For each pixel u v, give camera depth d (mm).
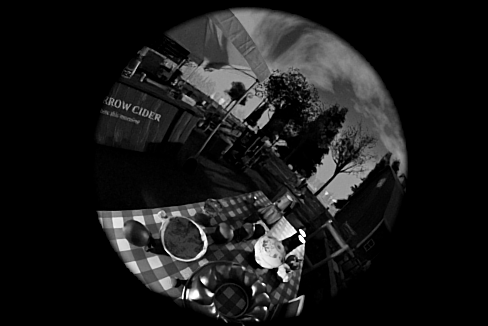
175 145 1576
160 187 1146
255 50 917
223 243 315
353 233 2946
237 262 280
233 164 3557
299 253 524
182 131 1491
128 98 624
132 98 664
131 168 925
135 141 1015
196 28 1153
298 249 556
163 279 110
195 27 1112
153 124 1085
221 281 177
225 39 1240
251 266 293
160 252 159
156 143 1295
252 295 176
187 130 1541
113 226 103
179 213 290
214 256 253
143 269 96
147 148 1226
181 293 107
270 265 273
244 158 3512
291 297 219
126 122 772
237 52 1399
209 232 316
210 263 221
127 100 628
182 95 1390
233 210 497
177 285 110
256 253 308
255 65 1114
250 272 234
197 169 2055
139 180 942
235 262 276
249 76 1528
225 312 109
